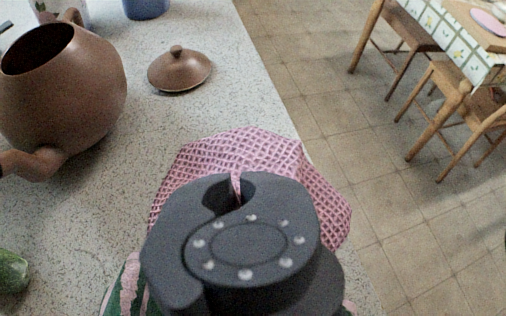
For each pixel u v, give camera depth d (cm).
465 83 107.3
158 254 8.5
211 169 26.1
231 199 17.2
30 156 16.0
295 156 26.4
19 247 19.8
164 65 29.4
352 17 210.5
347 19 207.1
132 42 32.7
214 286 7.7
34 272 19.6
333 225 27.9
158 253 8.5
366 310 26.7
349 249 28.8
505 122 126.2
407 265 133.3
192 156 26.8
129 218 24.3
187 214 10.8
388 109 172.4
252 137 26.0
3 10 29.6
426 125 175.9
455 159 140.3
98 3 34.7
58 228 21.8
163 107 29.8
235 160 25.4
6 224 20.0
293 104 154.8
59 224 22.0
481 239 151.3
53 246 21.1
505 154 188.7
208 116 30.8
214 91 32.4
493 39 91.4
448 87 126.9
